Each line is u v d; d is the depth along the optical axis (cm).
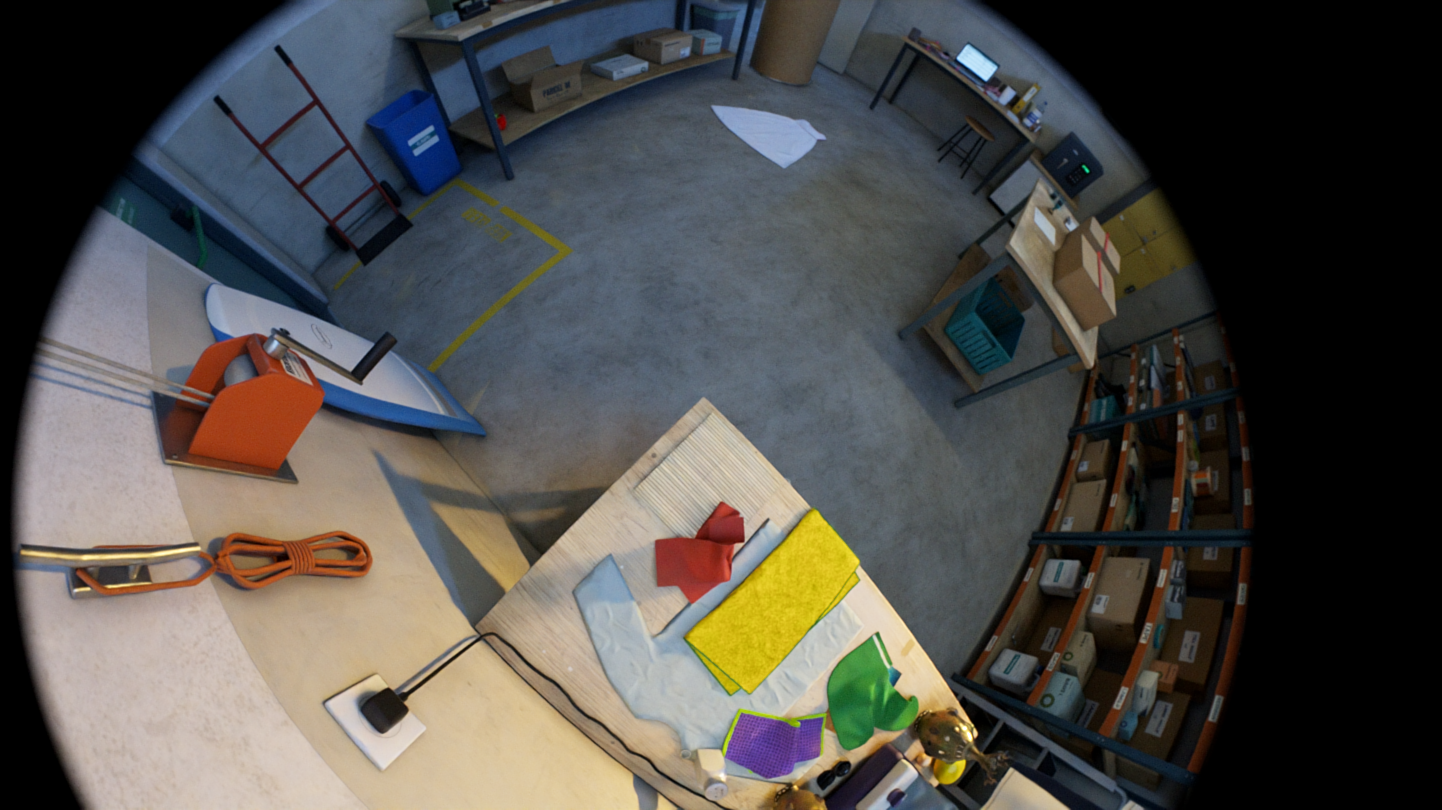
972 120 107.3
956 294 101.3
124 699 7.6
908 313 145.7
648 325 143.4
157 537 15.8
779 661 57.1
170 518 17.9
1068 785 67.1
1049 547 129.1
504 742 40.4
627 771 56.4
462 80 105.5
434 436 139.4
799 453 142.0
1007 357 105.3
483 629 57.4
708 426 58.7
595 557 58.1
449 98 111.8
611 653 57.3
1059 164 78.5
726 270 144.9
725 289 144.5
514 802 32.5
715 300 144.2
